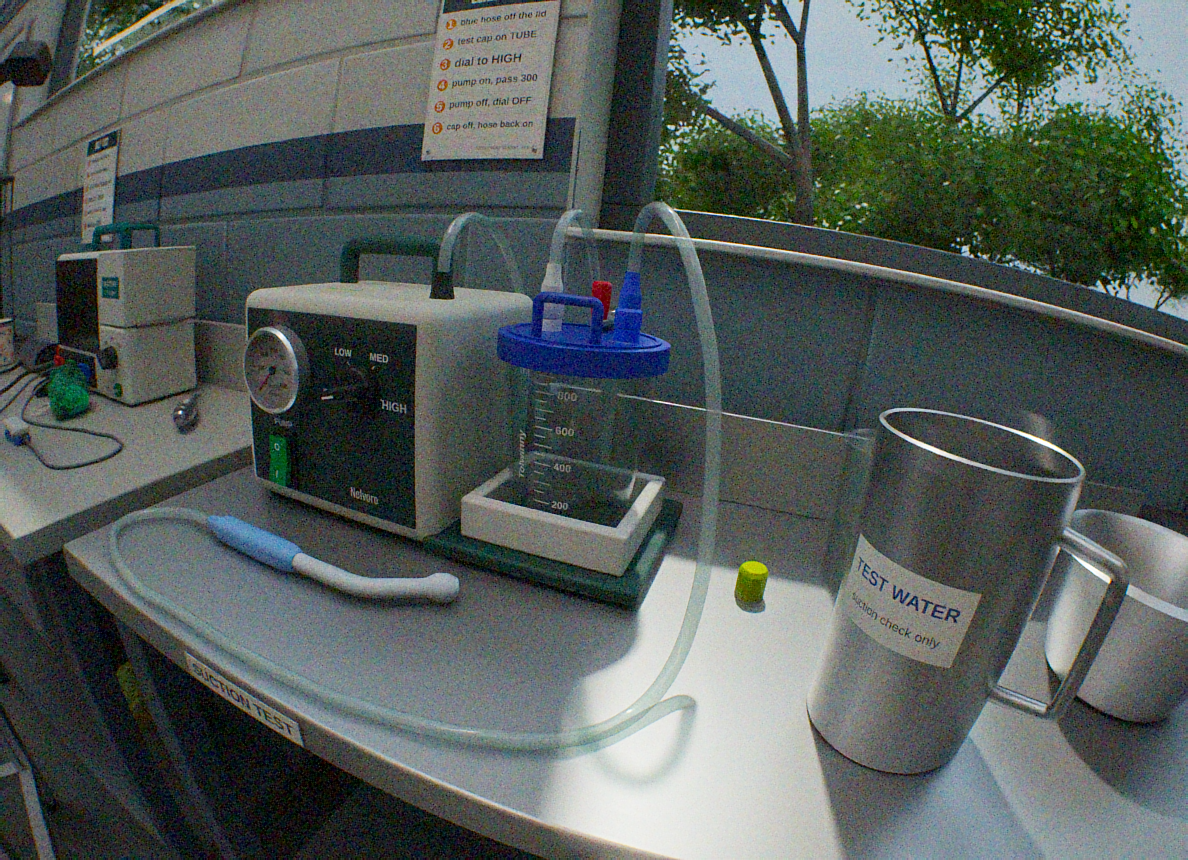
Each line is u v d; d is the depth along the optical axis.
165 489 0.480
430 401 0.393
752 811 0.225
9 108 0.983
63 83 1.074
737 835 0.212
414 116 0.624
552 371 0.372
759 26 5.749
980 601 0.207
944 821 0.208
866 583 0.249
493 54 0.571
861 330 0.541
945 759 0.240
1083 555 0.193
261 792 0.668
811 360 0.563
